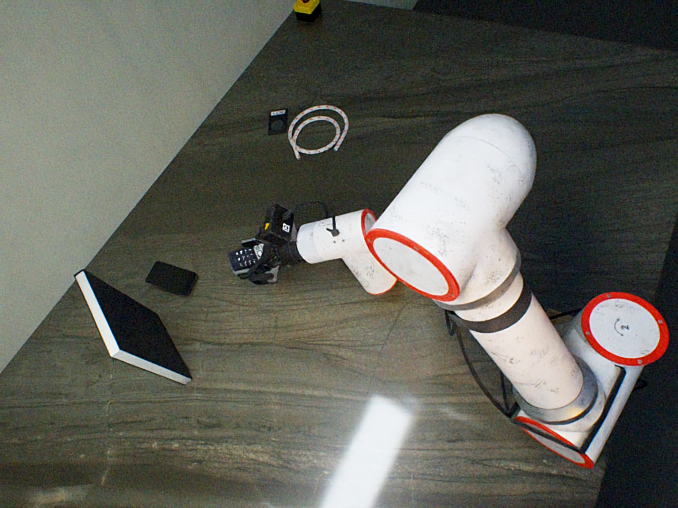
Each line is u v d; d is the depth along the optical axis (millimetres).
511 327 496
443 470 803
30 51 997
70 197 1215
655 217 946
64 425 990
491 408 835
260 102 1365
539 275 937
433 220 407
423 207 416
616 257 922
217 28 1444
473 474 790
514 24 2501
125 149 1311
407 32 1383
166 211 1231
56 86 1074
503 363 550
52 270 1251
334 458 848
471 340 901
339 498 815
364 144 1203
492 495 770
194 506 857
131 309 929
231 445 898
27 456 973
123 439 948
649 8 2356
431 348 910
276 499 835
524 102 1162
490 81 1219
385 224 427
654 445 1452
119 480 909
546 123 1116
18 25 958
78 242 1291
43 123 1080
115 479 912
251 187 1211
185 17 1321
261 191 1197
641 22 2321
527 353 522
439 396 863
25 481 948
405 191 448
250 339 999
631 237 936
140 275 1145
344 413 883
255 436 897
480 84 1221
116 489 902
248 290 1060
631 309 658
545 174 1048
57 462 953
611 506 1399
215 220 1181
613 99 1110
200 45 1409
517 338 506
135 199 1414
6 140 1022
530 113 1141
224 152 1294
